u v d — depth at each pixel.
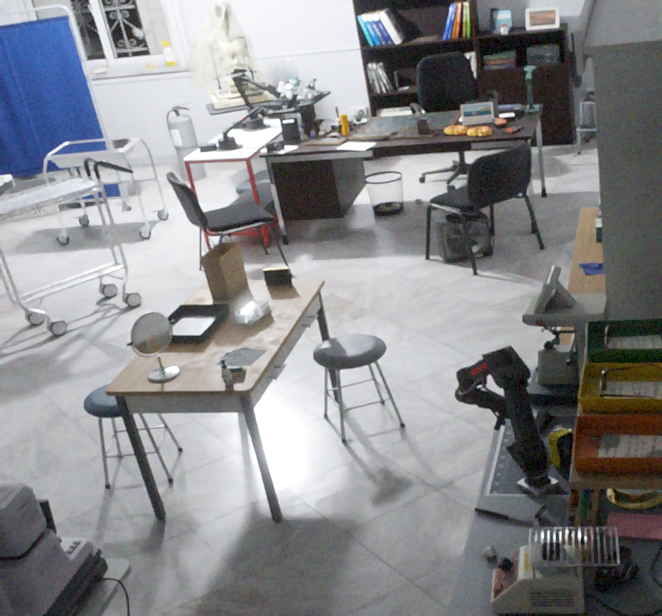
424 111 8.418
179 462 5.122
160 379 4.336
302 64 9.418
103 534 4.652
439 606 3.934
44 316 6.959
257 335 4.623
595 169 8.338
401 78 9.269
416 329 6.123
